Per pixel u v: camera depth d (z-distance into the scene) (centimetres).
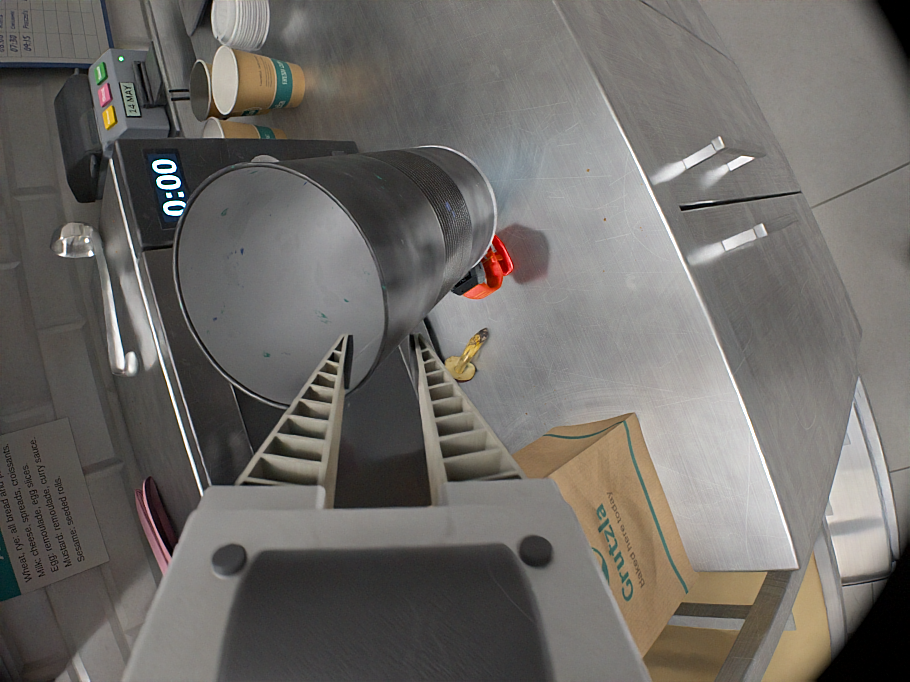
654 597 34.3
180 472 43.6
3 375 62.4
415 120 52.9
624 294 38.7
